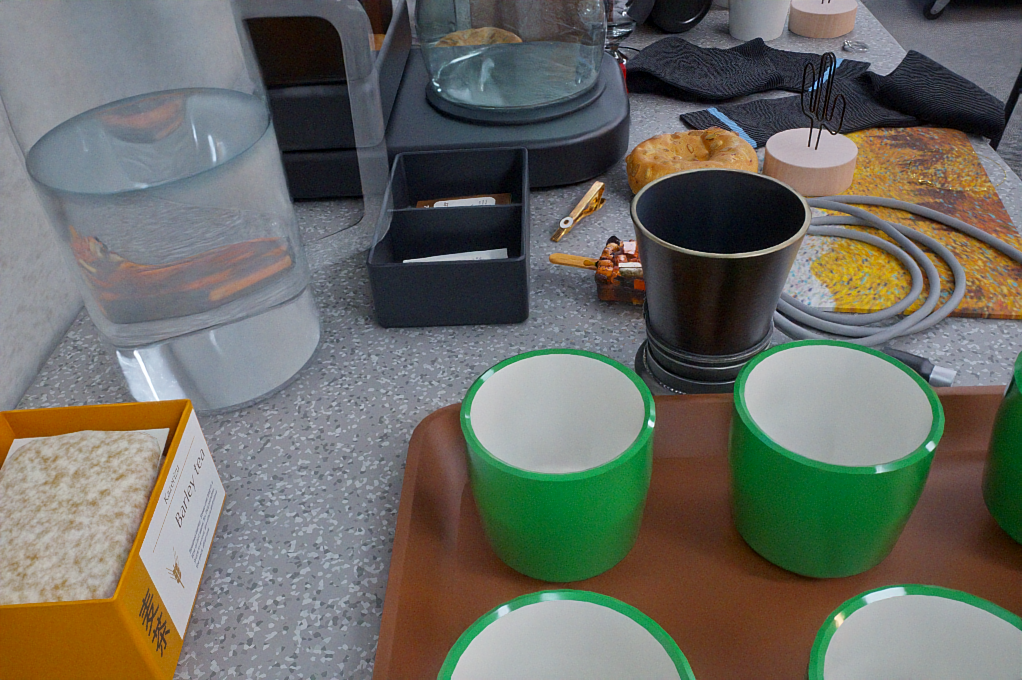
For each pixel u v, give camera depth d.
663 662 0.263
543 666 0.295
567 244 0.581
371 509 0.413
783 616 0.350
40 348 0.542
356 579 0.382
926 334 0.483
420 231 0.559
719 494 0.401
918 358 0.449
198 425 0.394
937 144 0.644
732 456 0.348
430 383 0.481
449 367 0.490
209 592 0.383
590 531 0.331
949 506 0.387
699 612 0.354
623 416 0.369
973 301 0.497
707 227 0.456
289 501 0.421
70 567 0.333
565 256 0.546
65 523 0.346
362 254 0.589
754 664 0.335
